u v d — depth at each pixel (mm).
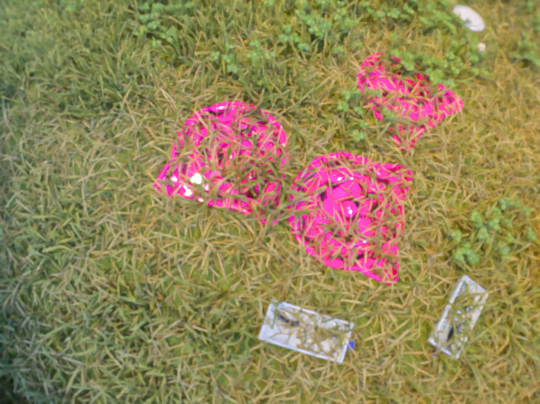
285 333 378
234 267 400
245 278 397
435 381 372
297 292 397
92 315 373
